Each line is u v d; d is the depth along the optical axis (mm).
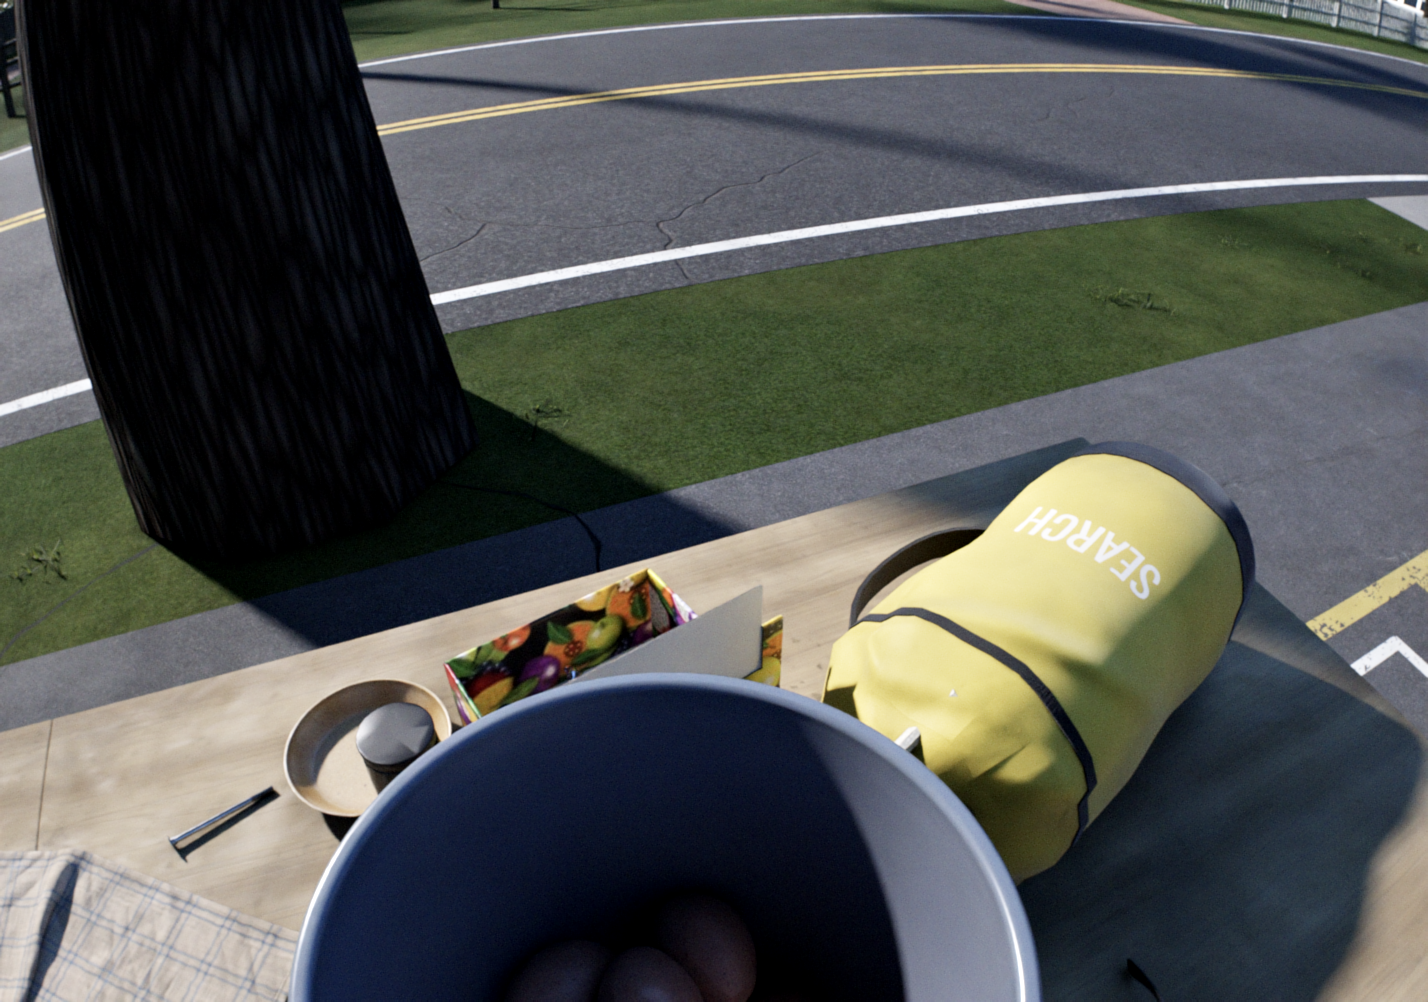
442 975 437
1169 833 666
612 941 547
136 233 1821
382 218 2226
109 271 1884
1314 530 2396
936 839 399
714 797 492
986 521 991
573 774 470
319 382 2187
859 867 461
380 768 572
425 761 414
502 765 442
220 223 1892
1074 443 1114
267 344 2082
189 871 638
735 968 479
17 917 578
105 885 616
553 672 796
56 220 1854
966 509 1008
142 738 743
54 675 1977
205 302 1965
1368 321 3587
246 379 2101
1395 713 742
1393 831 638
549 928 513
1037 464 1078
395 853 398
